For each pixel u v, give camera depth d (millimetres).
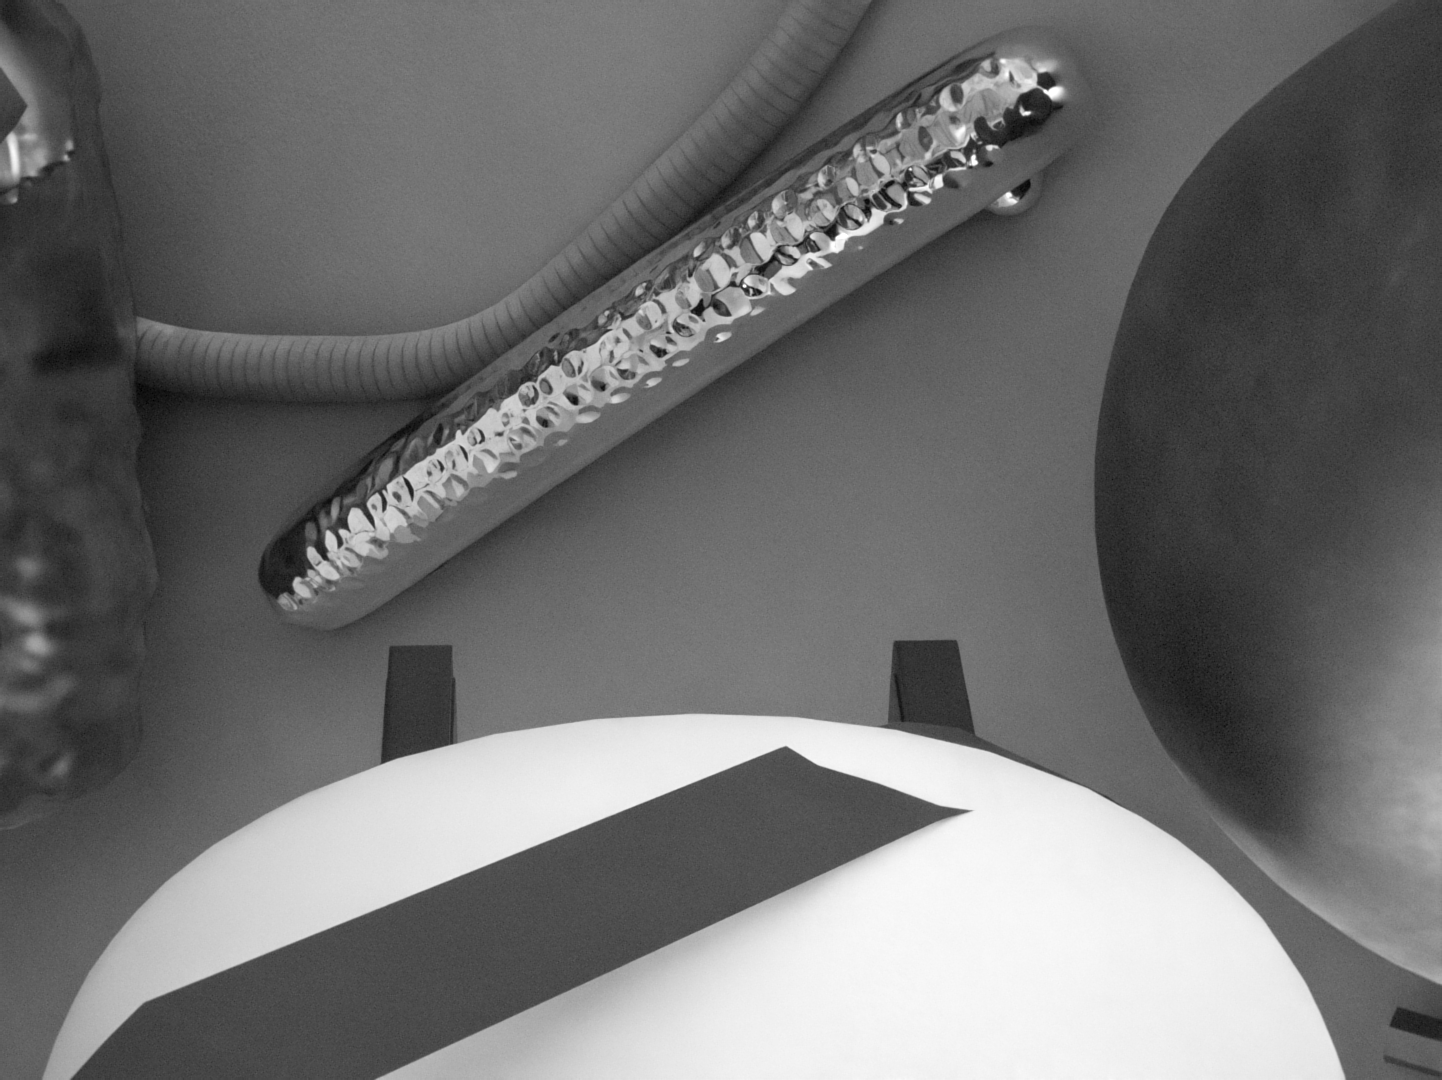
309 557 275
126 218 293
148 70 291
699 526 276
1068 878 176
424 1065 160
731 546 275
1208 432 194
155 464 295
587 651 281
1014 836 177
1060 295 261
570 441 264
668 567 277
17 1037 309
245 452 292
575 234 277
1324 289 189
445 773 181
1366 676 187
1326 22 251
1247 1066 171
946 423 266
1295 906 260
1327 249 191
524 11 276
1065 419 262
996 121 247
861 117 254
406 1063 143
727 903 162
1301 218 194
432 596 286
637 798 175
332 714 291
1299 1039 179
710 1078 157
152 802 300
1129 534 204
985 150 248
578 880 161
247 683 294
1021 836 178
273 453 291
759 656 275
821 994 162
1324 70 206
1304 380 188
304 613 281
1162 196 257
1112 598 210
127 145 292
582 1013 161
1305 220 194
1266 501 190
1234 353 194
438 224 282
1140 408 203
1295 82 209
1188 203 209
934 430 267
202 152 290
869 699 272
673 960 164
